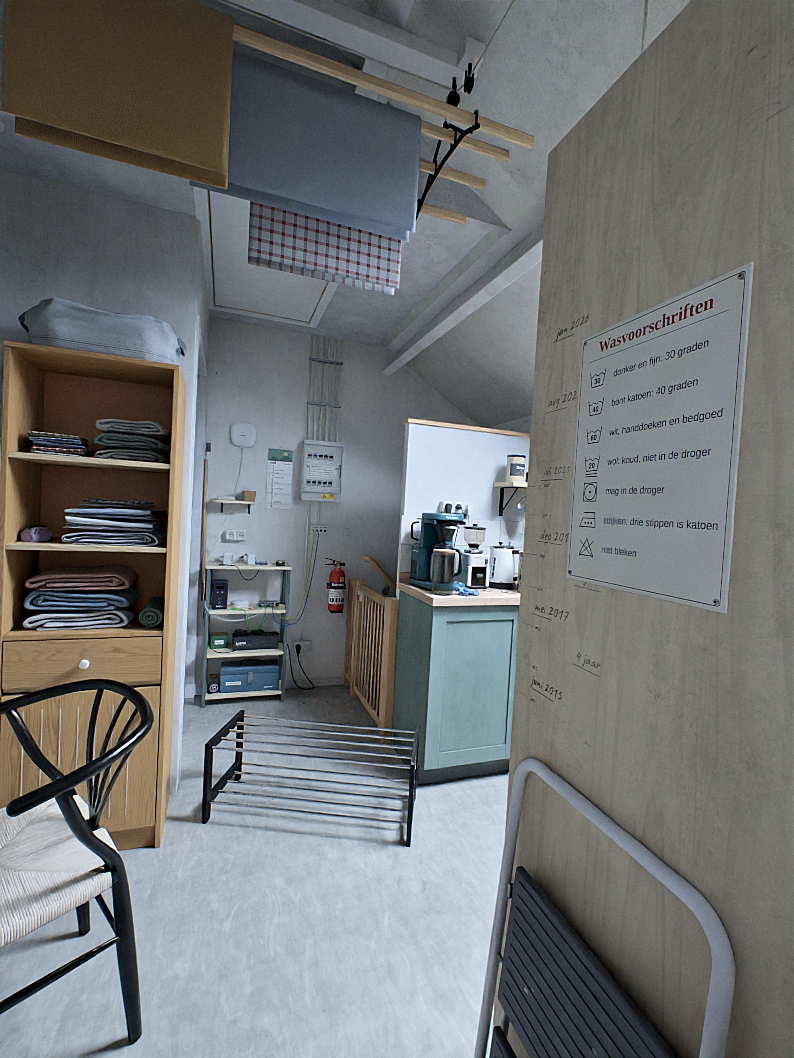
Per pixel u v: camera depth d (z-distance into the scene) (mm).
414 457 2625
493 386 3164
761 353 545
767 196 546
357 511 3519
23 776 1629
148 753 1757
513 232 2006
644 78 720
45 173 1804
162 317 2002
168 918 1488
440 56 1418
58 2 943
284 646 3154
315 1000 1266
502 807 2151
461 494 2732
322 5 1299
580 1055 688
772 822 514
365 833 1928
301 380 3338
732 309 574
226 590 3054
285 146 1225
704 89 626
